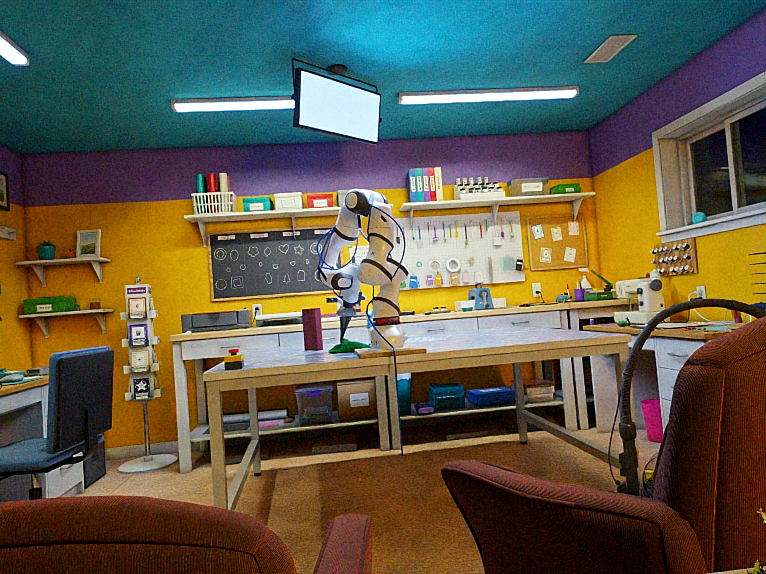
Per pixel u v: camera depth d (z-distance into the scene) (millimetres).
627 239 4044
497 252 4356
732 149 3148
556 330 2889
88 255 3899
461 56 2952
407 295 4288
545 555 984
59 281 4011
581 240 4451
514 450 3396
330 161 4267
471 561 2014
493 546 1177
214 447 2065
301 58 2831
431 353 2189
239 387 2088
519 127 4282
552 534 944
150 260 4087
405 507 2590
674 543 764
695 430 768
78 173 4058
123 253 4068
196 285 4116
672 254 3519
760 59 2757
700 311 3318
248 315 3751
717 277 3155
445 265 4305
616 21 2710
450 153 4375
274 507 2728
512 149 4433
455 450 3495
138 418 4031
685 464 778
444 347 2374
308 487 2992
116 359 4031
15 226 3881
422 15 2502
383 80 3184
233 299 4123
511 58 3028
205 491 3069
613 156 4154
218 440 2069
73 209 4043
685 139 3567
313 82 2810
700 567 772
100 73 2838
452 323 3673
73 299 3971
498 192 4171
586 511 875
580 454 3215
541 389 3895
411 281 4240
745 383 747
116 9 2279
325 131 2904
